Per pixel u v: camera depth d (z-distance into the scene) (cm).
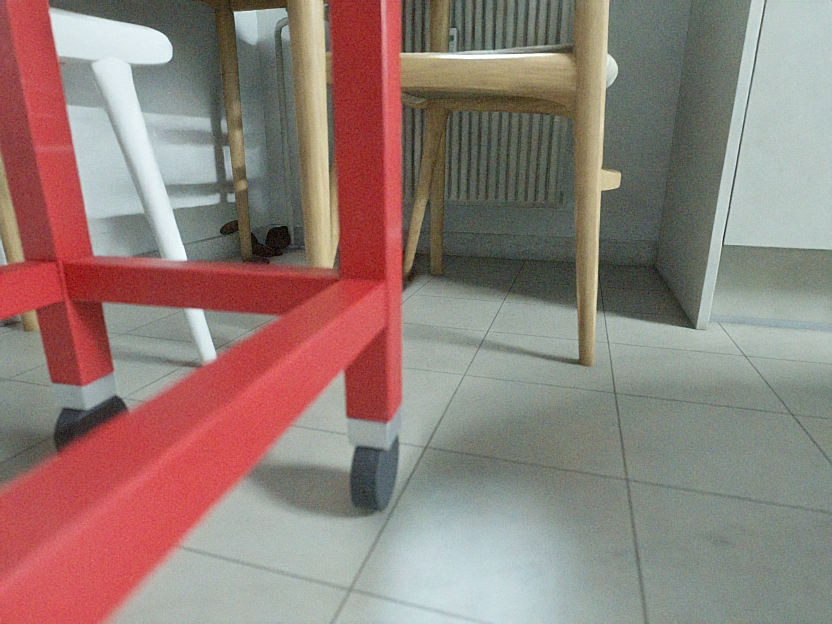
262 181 170.4
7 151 43.1
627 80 136.3
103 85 56.7
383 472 43.9
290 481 50.1
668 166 139.1
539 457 54.2
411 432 59.0
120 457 16.3
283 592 37.5
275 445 56.3
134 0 117.1
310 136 66.5
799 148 81.9
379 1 33.4
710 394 68.5
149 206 63.6
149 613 35.8
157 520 16.2
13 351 82.7
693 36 120.8
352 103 35.7
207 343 74.1
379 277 38.8
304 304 32.7
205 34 139.5
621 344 86.3
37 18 41.8
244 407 20.7
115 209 117.1
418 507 46.5
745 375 74.4
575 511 46.0
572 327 94.7
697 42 115.6
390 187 37.5
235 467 20.3
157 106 126.0
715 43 98.6
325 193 69.5
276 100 165.3
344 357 31.3
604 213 146.9
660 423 61.1
